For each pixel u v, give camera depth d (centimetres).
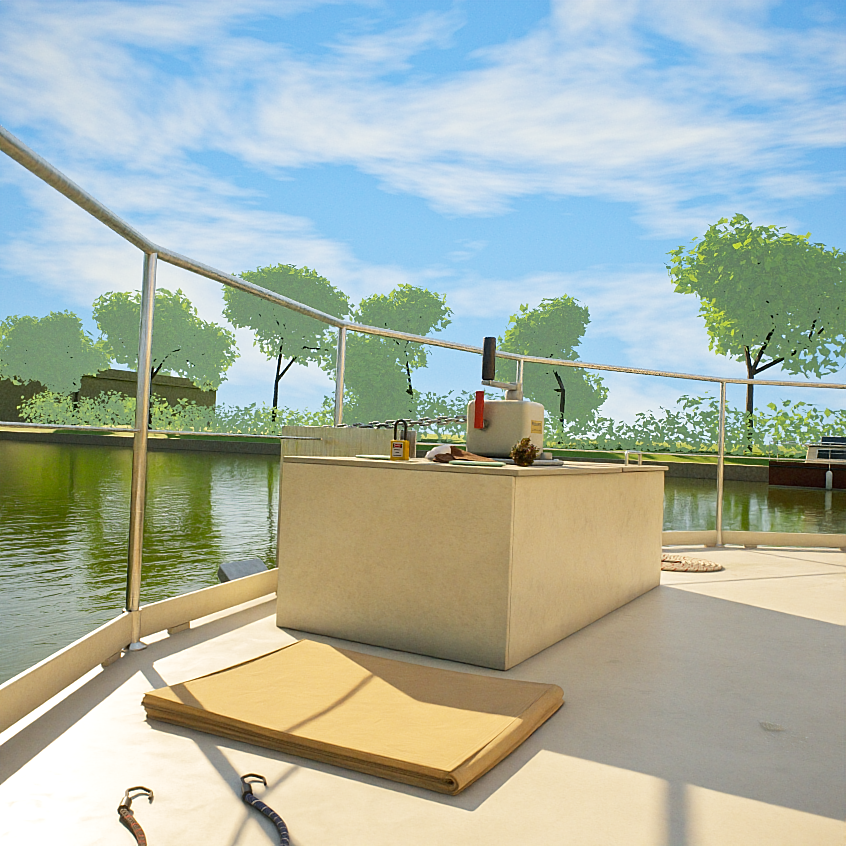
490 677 128.2
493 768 97.2
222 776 91.5
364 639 154.8
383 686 121.7
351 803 86.1
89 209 117.8
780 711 123.5
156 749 98.5
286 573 165.2
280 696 114.6
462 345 271.8
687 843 80.1
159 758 95.8
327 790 89.1
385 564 153.1
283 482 166.7
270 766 95.0
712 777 97.0
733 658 155.2
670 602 211.7
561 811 86.3
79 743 99.2
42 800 83.4
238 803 84.9
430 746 97.1
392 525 152.7
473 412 188.6
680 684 136.1
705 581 249.6
